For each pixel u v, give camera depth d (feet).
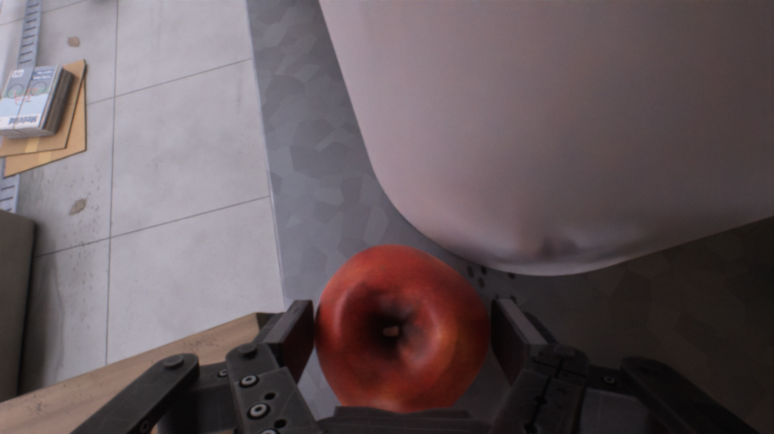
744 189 0.201
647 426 0.272
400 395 0.368
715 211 0.239
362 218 0.641
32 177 4.244
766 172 0.180
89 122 4.400
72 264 3.811
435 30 0.179
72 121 4.403
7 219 3.689
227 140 4.059
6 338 3.419
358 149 0.686
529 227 0.343
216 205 3.816
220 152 4.020
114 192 4.031
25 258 3.778
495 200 0.316
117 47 4.745
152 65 4.565
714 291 0.535
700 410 0.233
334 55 0.765
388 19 0.201
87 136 4.334
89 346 3.504
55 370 3.471
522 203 0.297
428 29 0.182
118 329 3.521
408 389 0.370
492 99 0.197
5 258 3.580
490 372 0.539
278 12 0.824
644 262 0.560
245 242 3.640
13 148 4.362
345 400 0.399
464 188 0.327
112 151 4.216
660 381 0.266
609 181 0.221
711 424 0.222
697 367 0.508
